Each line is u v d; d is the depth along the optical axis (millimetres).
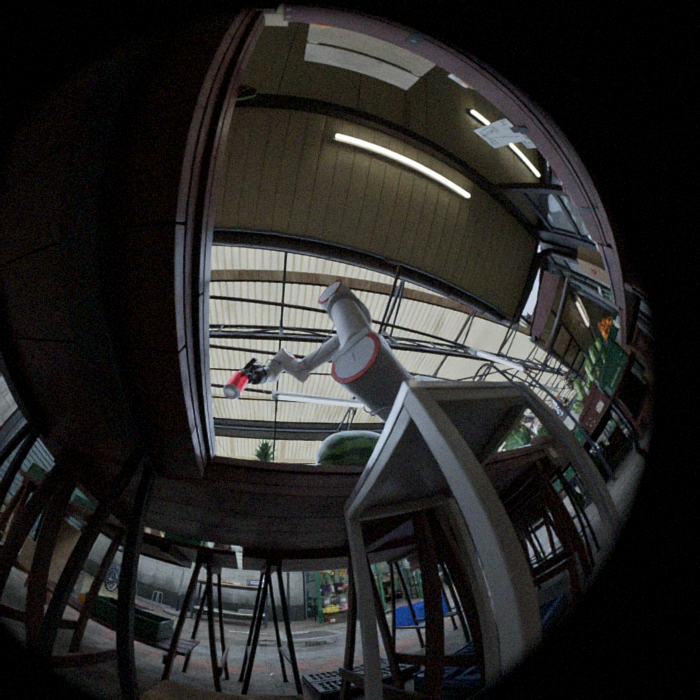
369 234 1328
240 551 4016
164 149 116
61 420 328
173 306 212
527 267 1198
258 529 582
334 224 1304
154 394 279
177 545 702
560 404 1264
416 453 291
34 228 123
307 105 681
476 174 775
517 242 1082
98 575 402
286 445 4287
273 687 298
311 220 1294
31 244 134
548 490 400
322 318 2390
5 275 142
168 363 252
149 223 161
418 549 371
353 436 616
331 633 1435
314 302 2264
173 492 452
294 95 666
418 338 2541
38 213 112
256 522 542
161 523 631
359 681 167
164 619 561
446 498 385
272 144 946
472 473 119
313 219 1289
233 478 451
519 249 1117
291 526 562
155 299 206
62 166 87
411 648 482
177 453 355
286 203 1223
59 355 239
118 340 222
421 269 1421
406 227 1261
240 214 1266
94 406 297
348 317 528
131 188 134
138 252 176
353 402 1792
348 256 1481
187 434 326
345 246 1372
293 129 866
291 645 420
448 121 571
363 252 1424
